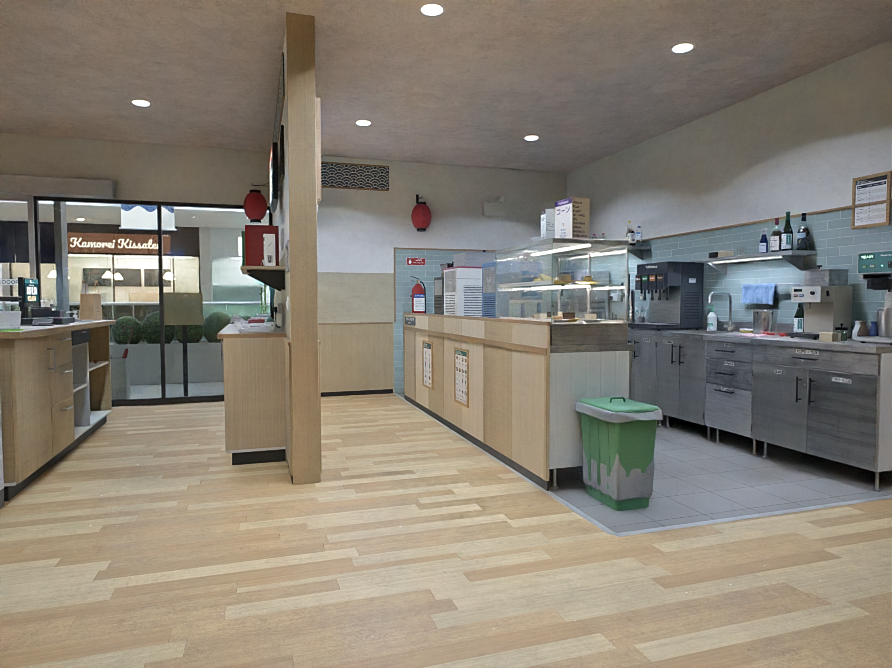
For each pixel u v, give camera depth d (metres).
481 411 4.494
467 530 2.904
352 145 6.476
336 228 7.010
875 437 3.414
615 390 3.616
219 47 3.984
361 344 7.141
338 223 7.015
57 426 4.004
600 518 3.061
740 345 4.352
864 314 4.078
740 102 5.082
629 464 3.152
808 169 4.471
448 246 7.438
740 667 1.811
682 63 4.269
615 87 4.744
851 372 3.545
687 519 3.044
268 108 5.236
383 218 7.175
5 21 3.609
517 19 3.599
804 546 2.705
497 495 3.429
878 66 3.960
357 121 5.610
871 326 3.914
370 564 2.529
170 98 4.975
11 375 3.316
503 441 4.103
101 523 3.007
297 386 3.609
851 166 4.150
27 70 4.370
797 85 4.549
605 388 3.594
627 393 3.643
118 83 4.632
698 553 2.632
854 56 4.116
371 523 2.999
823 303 4.115
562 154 6.892
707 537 2.811
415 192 7.281
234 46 3.969
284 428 4.152
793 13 3.532
